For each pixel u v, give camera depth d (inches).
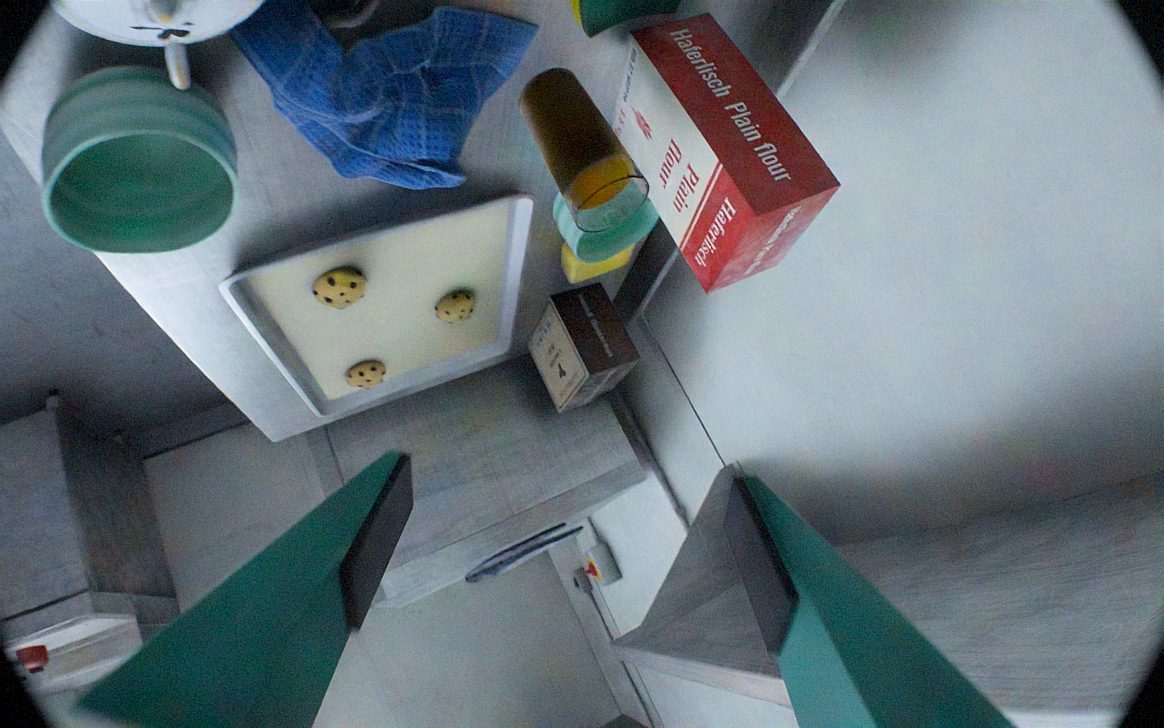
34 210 47.53
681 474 44.62
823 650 2.74
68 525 62.57
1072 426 17.24
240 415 100.06
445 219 23.29
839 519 29.63
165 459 93.98
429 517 38.36
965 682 2.41
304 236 20.51
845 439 27.41
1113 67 12.68
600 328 35.31
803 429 29.99
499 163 21.92
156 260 17.84
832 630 2.74
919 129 18.91
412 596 46.68
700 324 35.39
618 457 43.17
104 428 87.45
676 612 32.59
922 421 22.96
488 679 92.54
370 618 92.18
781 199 16.63
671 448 44.68
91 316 64.31
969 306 19.48
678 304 36.88
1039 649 10.53
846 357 25.69
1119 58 12.40
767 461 33.84
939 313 20.70
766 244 18.94
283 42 12.71
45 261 53.44
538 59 18.04
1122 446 15.81
